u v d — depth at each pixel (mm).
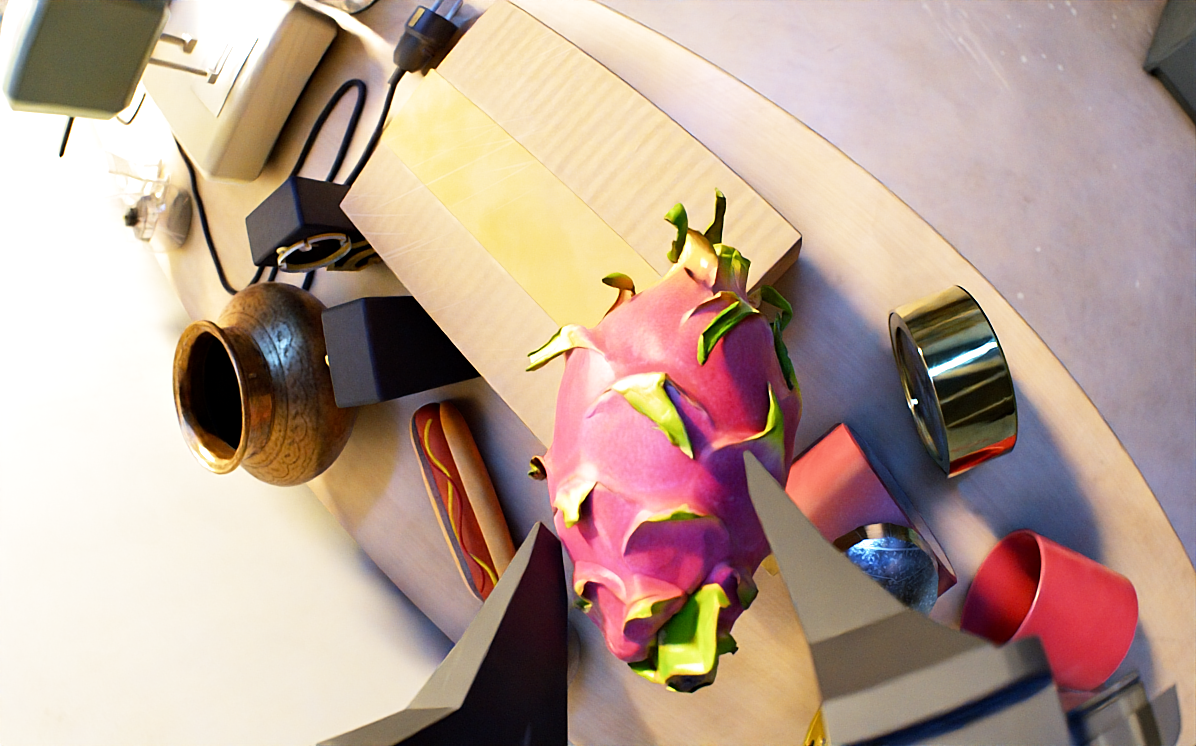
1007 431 193
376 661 366
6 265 324
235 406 391
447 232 263
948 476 216
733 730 343
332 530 445
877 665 55
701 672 110
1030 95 786
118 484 311
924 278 269
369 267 392
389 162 270
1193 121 591
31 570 203
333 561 419
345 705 317
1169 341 726
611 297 239
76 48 181
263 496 418
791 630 321
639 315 148
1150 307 741
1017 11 750
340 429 340
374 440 411
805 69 957
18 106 169
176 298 515
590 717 382
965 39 817
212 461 310
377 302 273
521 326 256
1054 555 208
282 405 312
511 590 121
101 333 392
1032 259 850
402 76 344
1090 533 242
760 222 214
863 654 60
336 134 390
